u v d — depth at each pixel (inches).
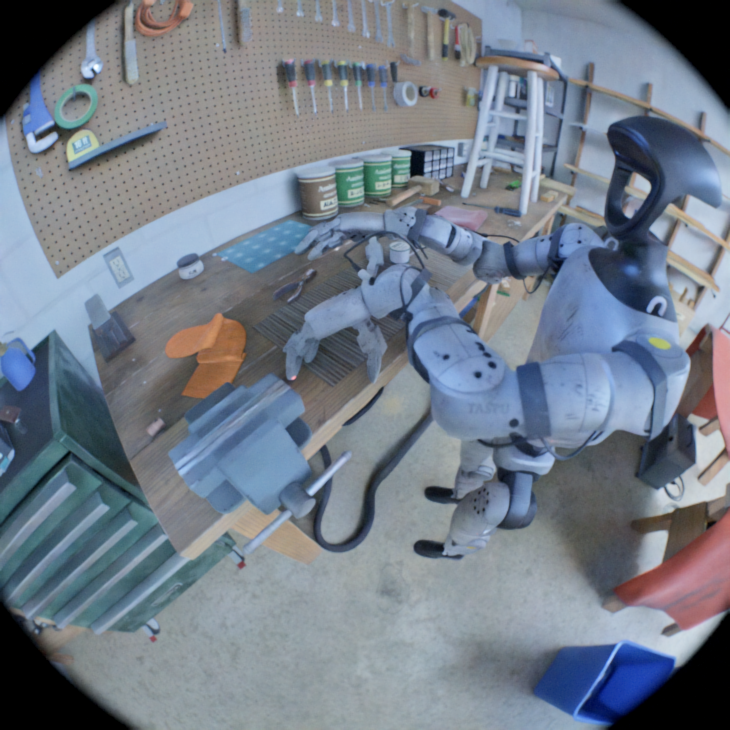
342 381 18.57
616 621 26.12
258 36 20.40
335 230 19.75
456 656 28.47
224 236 34.52
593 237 13.74
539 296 84.87
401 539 41.93
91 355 26.60
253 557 39.67
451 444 53.12
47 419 14.04
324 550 40.95
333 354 20.10
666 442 42.34
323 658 29.13
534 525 41.26
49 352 18.30
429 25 32.79
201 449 10.10
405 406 59.31
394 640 31.06
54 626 16.05
